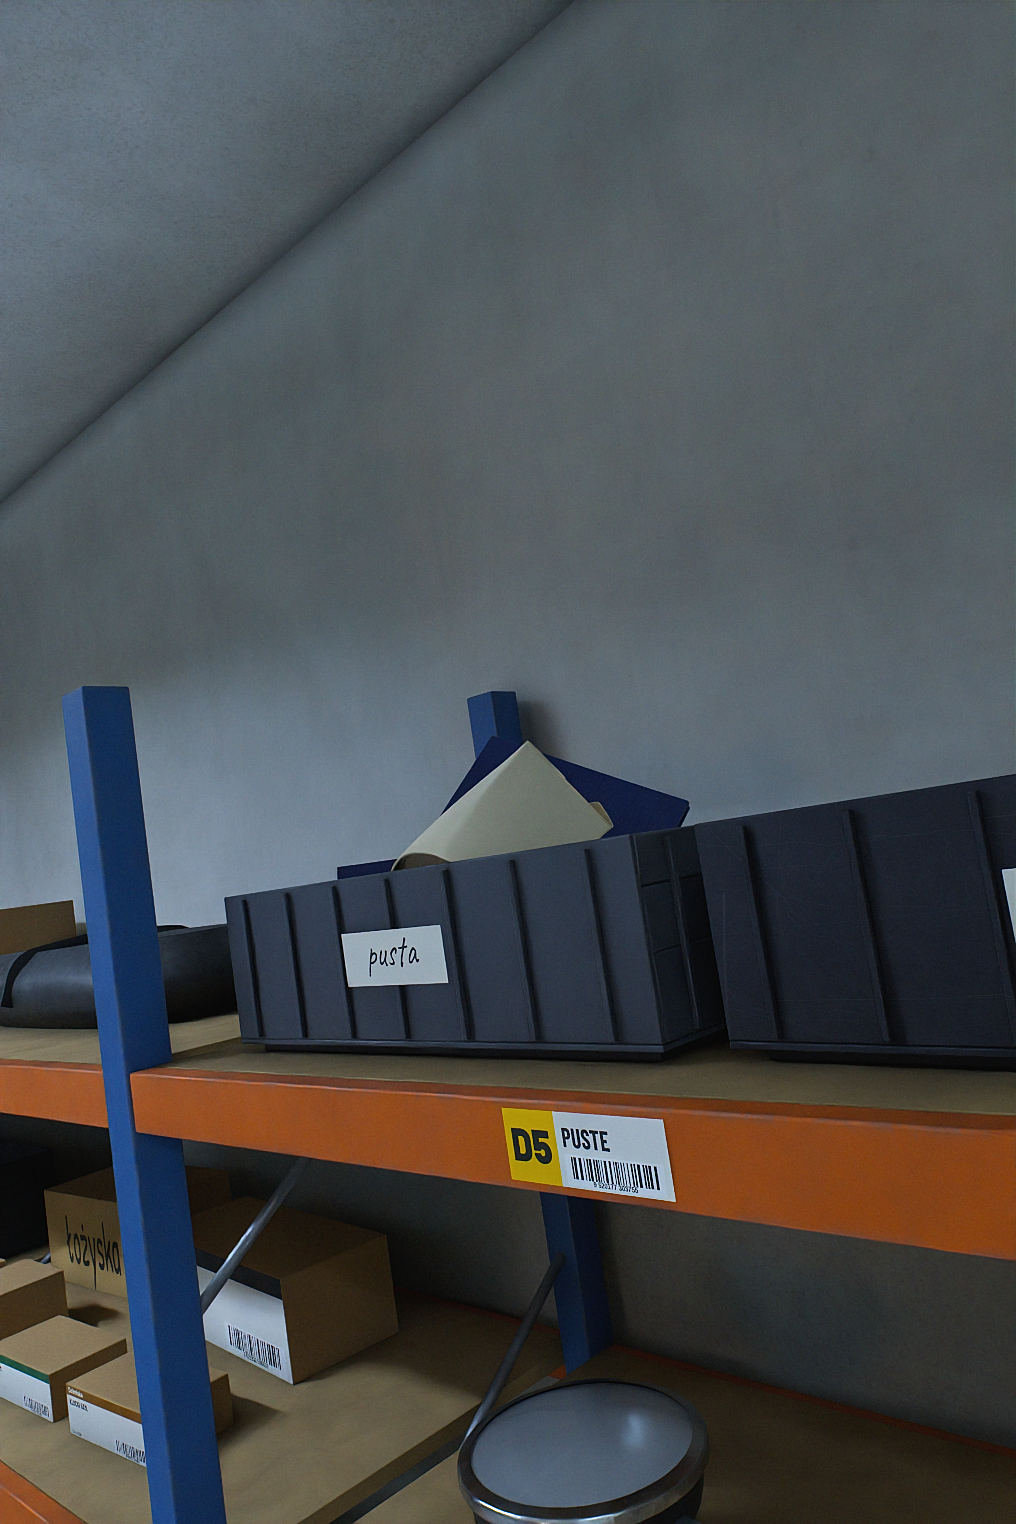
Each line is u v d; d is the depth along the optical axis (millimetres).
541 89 1170
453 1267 1336
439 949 651
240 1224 1362
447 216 1278
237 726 1634
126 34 1090
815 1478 845
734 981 524
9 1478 1034
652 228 1075
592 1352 1104
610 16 1102
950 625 884
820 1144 415
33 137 1213
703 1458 727
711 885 532
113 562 1892
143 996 831
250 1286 1199
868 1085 452
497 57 1197
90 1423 1079
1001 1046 431
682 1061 555
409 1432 1007
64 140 1225
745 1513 815
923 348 892
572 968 583
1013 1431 872
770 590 998
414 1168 584
